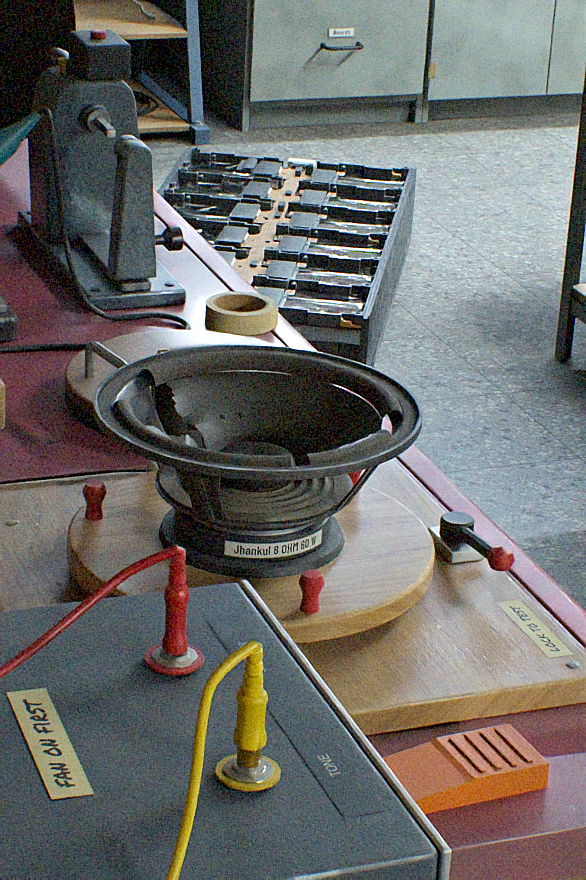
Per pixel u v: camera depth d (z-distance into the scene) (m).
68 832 0.789
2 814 0.798
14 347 1.814
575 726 1.309
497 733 1.266
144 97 5.667
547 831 1.204
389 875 0.787
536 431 3.890
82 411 1.683
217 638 0.928
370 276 4.178
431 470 1.641
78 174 2.014
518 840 1.198
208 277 2.012
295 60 5.532
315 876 0.775
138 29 5.410
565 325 4.182
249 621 0.943
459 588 1.427
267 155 5.398
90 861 0.774
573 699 1.331
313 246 4.331
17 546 1.448
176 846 0.761
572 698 1.330
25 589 1.393
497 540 1.537
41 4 2.218
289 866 0.777
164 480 1.394
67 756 0.835
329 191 4.680
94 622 0.935
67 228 2.031
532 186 5.275
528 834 1.201
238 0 5.507
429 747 1.251
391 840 0.796
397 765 1.239
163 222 2.154
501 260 4.751
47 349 1.823
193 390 1.434
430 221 4.979
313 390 1.442
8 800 0.806
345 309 4.016
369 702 1.286
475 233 4.916
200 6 5.785
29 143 2.044
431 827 0.805
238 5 5.510
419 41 5.633
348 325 3.947
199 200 4.563
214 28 5.697
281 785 0.825
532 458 3.780
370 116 5.721
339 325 3.951
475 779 1.220
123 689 0.884
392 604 1.349
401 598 1.355
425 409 3.956
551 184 5.299
